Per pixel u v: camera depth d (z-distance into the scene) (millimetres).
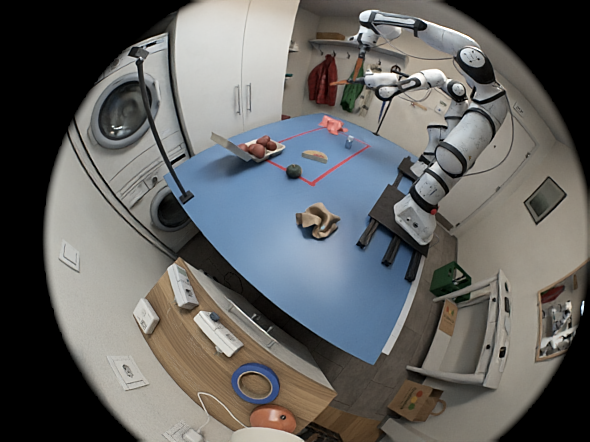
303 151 775
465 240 1645
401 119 1330
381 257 510
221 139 453
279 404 215
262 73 603
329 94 1400
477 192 1253
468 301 987
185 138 638
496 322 447
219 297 425
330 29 615
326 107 1728
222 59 328
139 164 432
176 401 107
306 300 401
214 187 547
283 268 435
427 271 1502
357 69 350
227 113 694
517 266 581
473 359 541
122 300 197
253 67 516
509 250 750
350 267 473
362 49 260
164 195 705
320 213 519
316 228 511
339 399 758
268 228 493
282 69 668
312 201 585
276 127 932
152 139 419
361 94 1274
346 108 1564
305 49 939
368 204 634
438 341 910
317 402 232
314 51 1005
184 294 263
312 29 632
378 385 841
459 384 467
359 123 1688
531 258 428
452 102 376
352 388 822
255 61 480
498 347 312
